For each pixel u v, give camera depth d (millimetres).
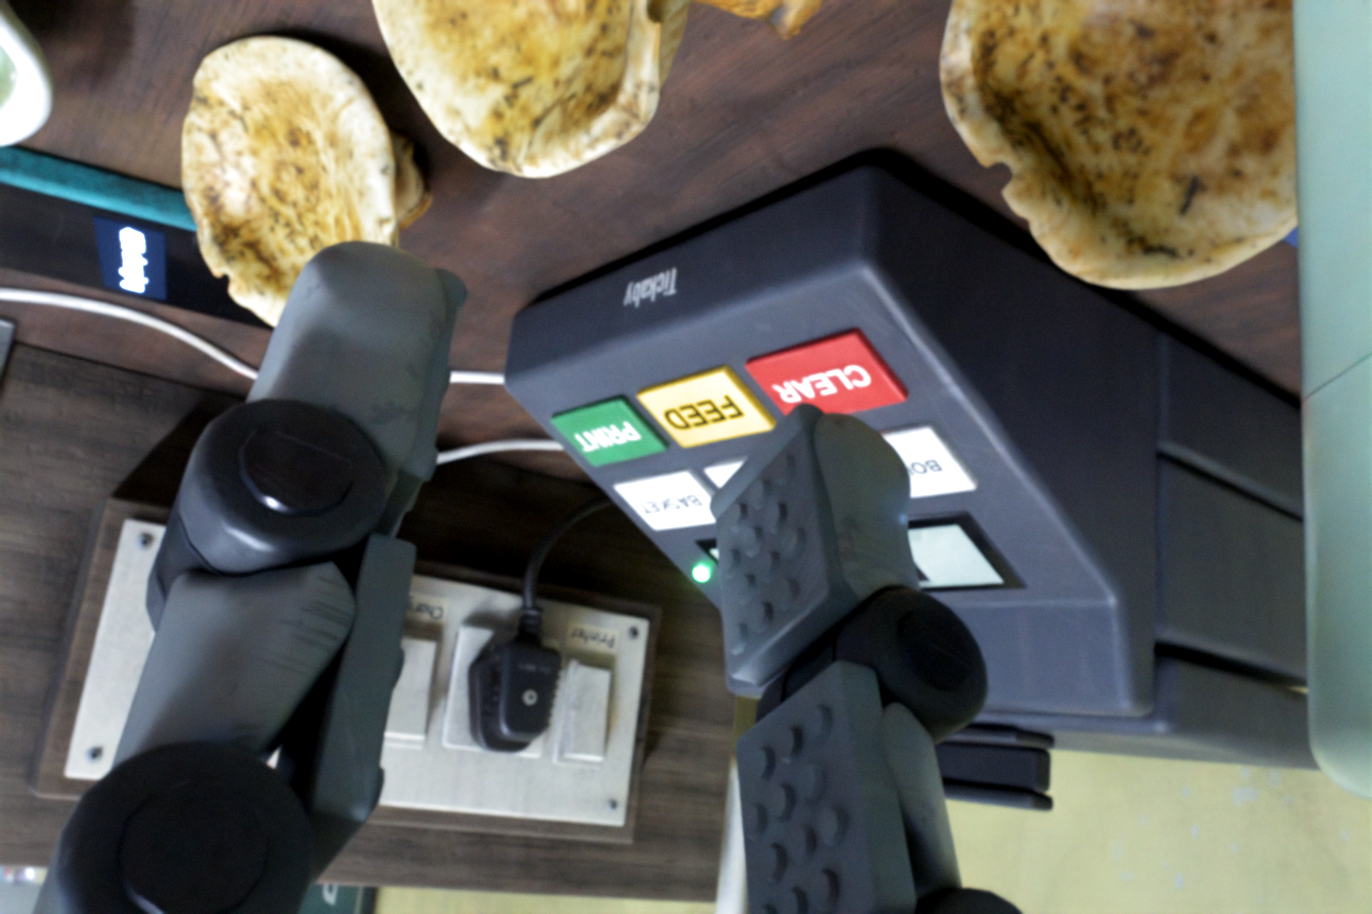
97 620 434
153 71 256
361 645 74
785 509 108
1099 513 277
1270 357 335
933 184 263
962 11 170
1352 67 82
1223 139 172
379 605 76
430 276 95
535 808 513
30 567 460
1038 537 276
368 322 89
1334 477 78
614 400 319
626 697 546
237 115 250
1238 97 170
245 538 74
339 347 87
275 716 68
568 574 587
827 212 249
